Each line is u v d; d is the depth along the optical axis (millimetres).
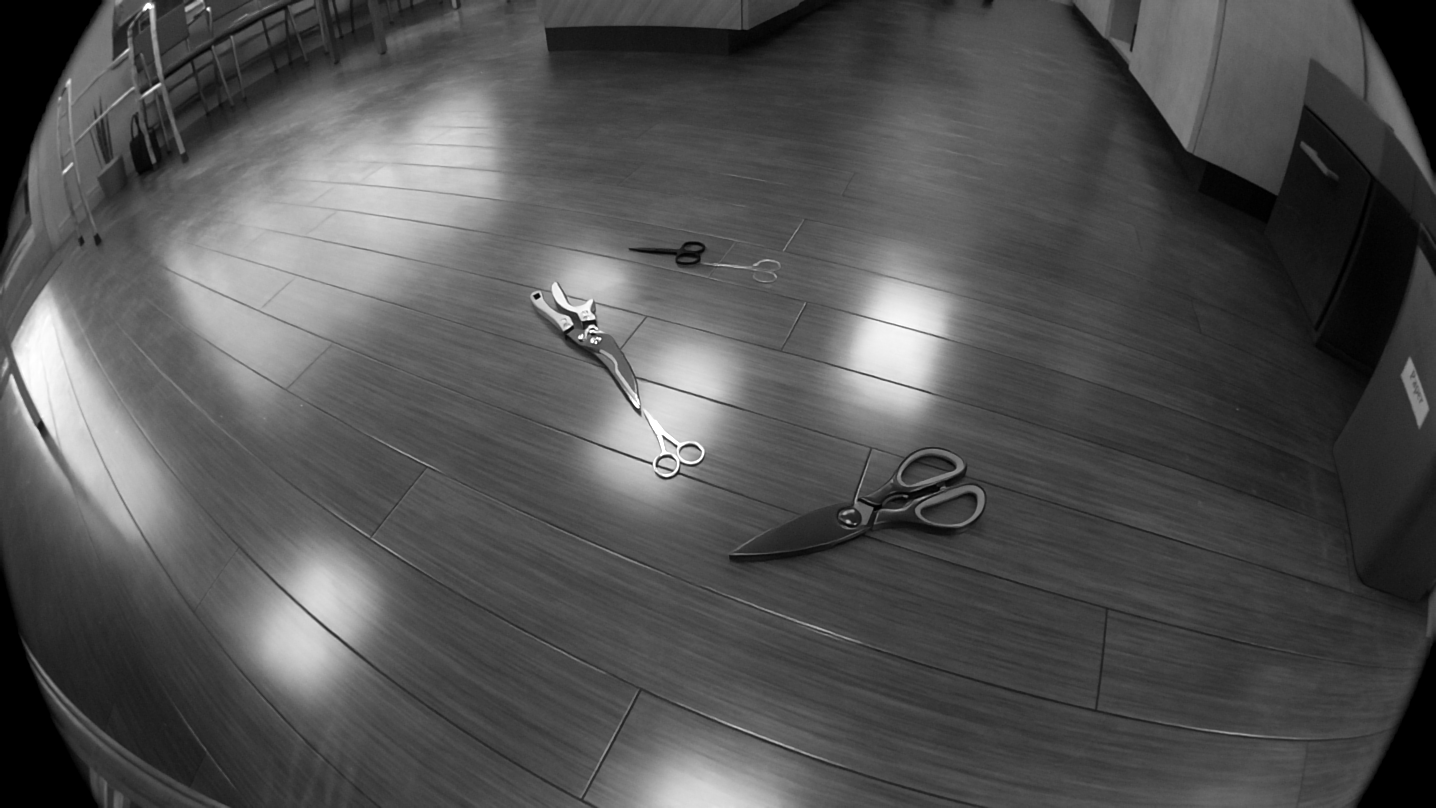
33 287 1278
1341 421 552
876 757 371
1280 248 793
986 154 1033
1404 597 330
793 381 623
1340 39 494
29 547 408
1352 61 503
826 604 455
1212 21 751
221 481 538
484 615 450
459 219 896
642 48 1557
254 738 350
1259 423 560
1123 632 415
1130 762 338
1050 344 657
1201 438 550
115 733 292
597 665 424
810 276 749
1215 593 424
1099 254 799
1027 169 996
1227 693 356
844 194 902
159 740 315
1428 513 259
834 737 383
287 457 563
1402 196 377
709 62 1446
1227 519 476
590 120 1166
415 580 469
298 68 2431
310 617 437
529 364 651
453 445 573
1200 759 323
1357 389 594
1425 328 280
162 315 799
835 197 895
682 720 395
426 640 432
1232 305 725
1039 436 563
